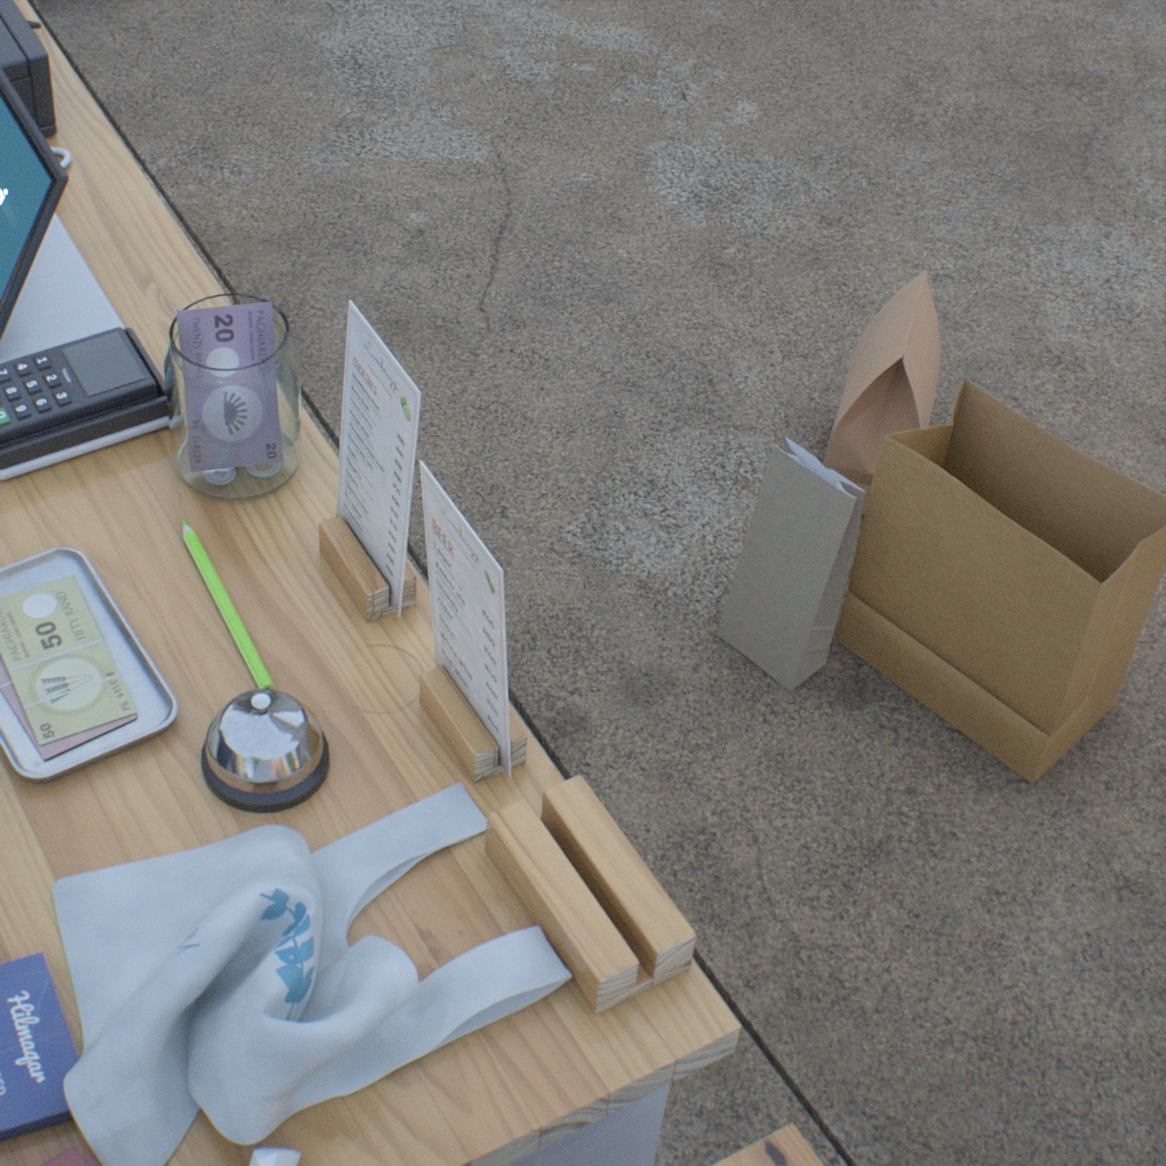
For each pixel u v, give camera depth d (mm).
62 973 1196
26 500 1498
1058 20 3621
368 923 1242
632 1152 1294
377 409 1364
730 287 2964
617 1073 1172
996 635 2242
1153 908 2176
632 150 3212
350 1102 1146
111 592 1435
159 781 1312
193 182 3076
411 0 3518
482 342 2835
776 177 3182
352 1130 1132
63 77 1929
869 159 3238
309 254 2960
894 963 2108
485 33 3450
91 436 1531
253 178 3093
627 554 2544
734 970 2092
